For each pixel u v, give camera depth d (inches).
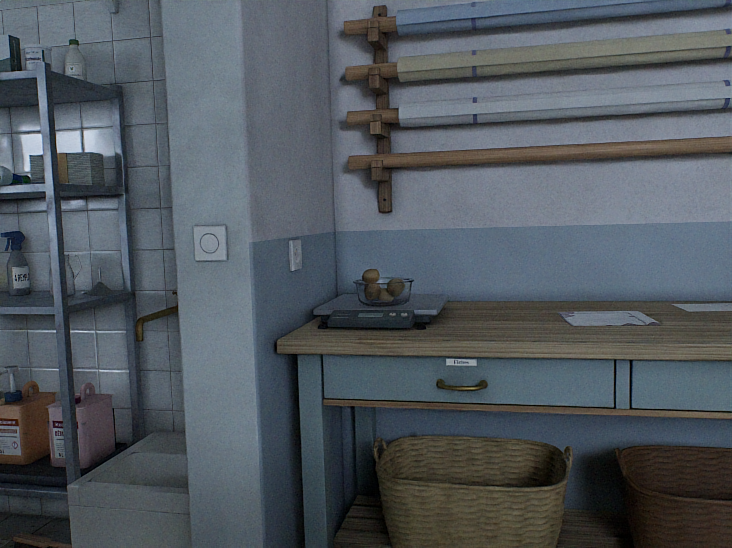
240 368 63.49
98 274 95.06
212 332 63.77
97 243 99.26
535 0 77.81
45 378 103.60
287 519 71.11
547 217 84.68
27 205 101.26
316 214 82.44
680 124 80.22
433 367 63.28
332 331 68.39
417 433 91.26
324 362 65.65
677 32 79.31
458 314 76.88
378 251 89.95
